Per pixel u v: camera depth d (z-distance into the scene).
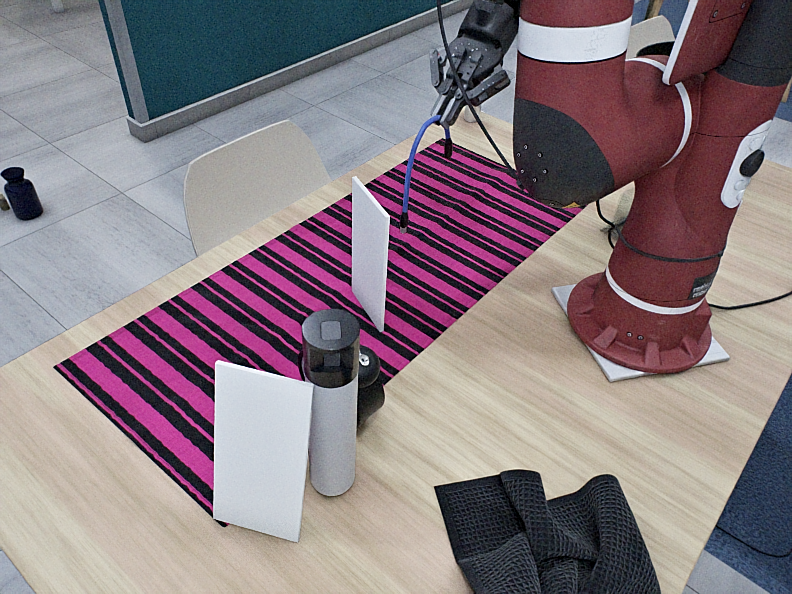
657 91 0.697
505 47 0.870
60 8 4.256
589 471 0.785
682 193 0.780
